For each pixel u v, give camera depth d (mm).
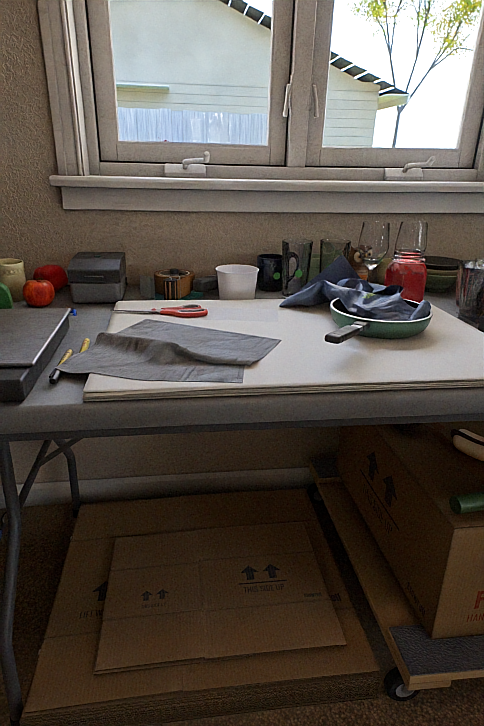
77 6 1232
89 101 1308
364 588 1211
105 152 1383
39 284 1151
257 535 1391
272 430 1659
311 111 1410
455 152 1504
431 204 1425
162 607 1167
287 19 1321
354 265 1382
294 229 1415
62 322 931
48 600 1296
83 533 1416
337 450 1723
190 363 824
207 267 1424
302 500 1560
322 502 1671
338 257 1224
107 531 1422
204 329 993
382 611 1146
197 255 1408
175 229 1373
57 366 804
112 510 1507
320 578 1254
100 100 1335
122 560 1303
